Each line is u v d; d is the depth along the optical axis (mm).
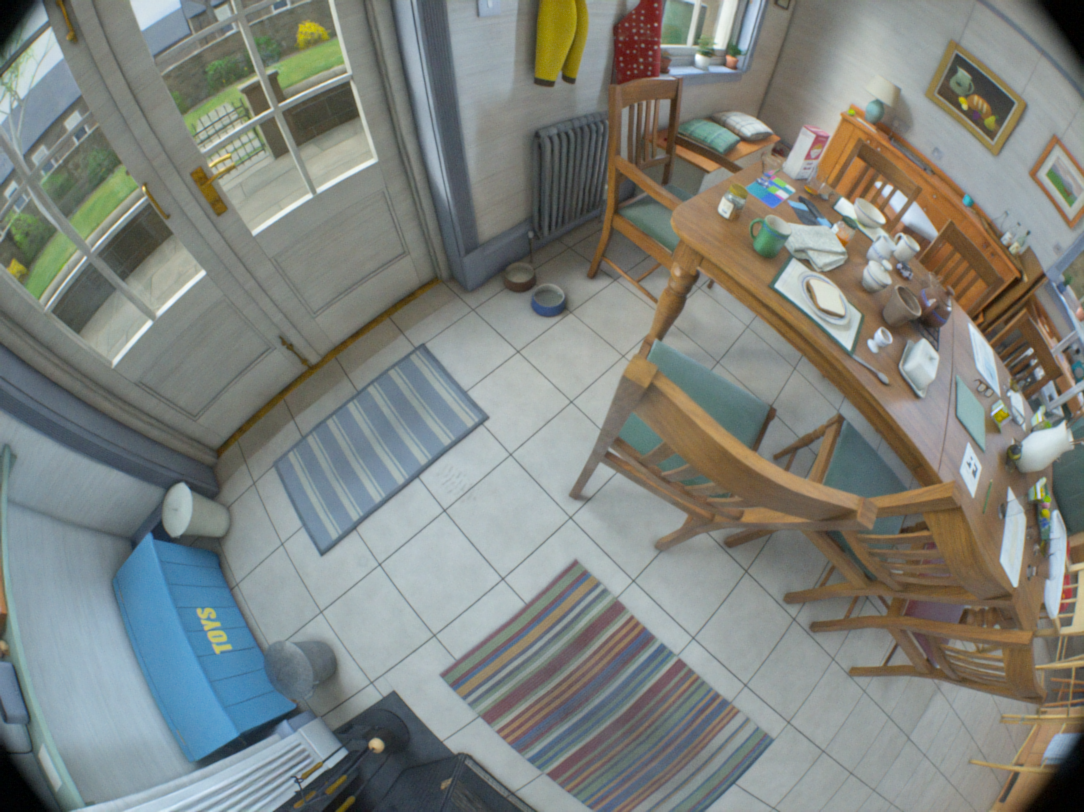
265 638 1010
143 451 867
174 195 613
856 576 748
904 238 846
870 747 691
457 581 1171
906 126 1397
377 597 1130
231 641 854
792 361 1581
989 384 673
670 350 1039
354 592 1132
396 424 1427
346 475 1328
